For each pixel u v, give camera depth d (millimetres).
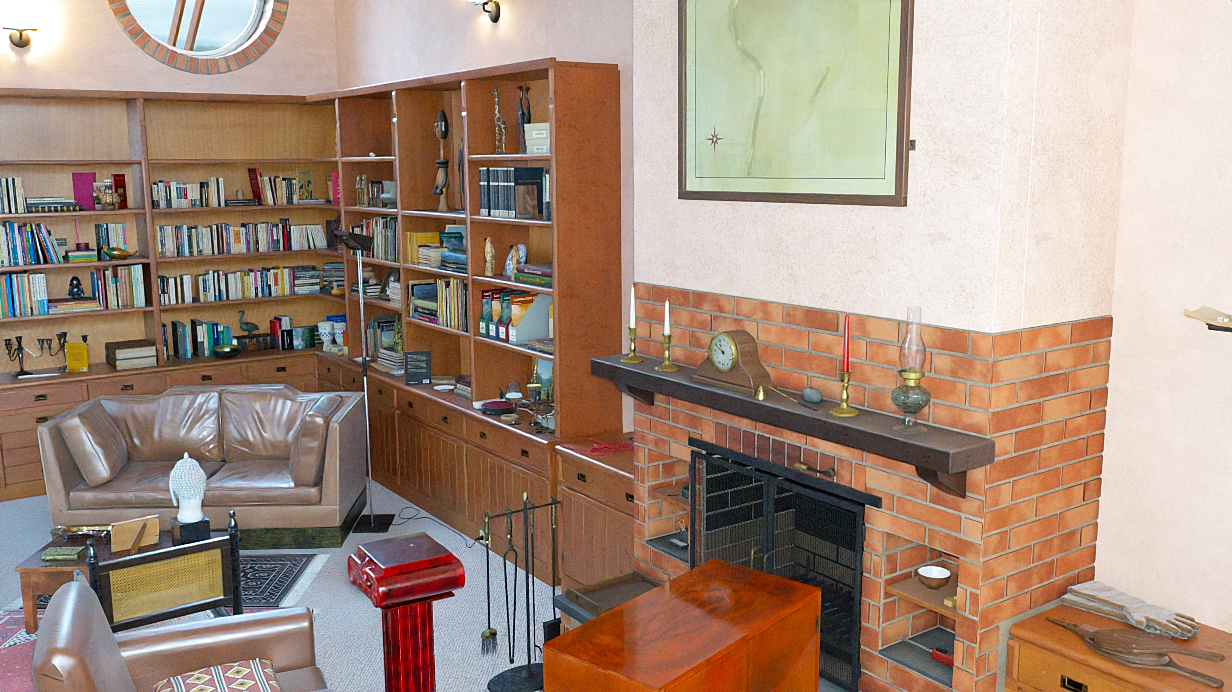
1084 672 3034
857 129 3307
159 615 4109
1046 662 3132
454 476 6286
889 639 3499
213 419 6455
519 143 5665
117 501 5963
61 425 5891
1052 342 3156
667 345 4056
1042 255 3078
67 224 7347
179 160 7345
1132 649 2919
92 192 7306
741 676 2545
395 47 7382
